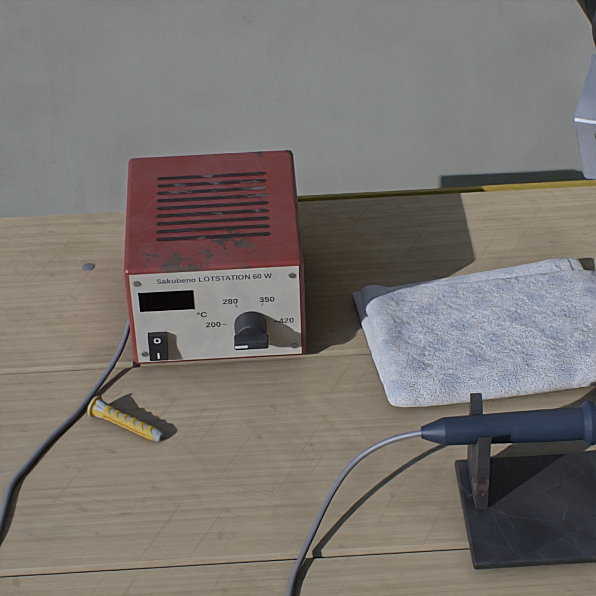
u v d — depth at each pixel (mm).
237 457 1211
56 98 1554
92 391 1263
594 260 1383
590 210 1438
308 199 1489
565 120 1609
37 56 1527
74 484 1194
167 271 1233
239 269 1234
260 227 1267
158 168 1333
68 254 1407
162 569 1128
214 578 1121
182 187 1311
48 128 1574
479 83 1574
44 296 1364
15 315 1345
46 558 1139
